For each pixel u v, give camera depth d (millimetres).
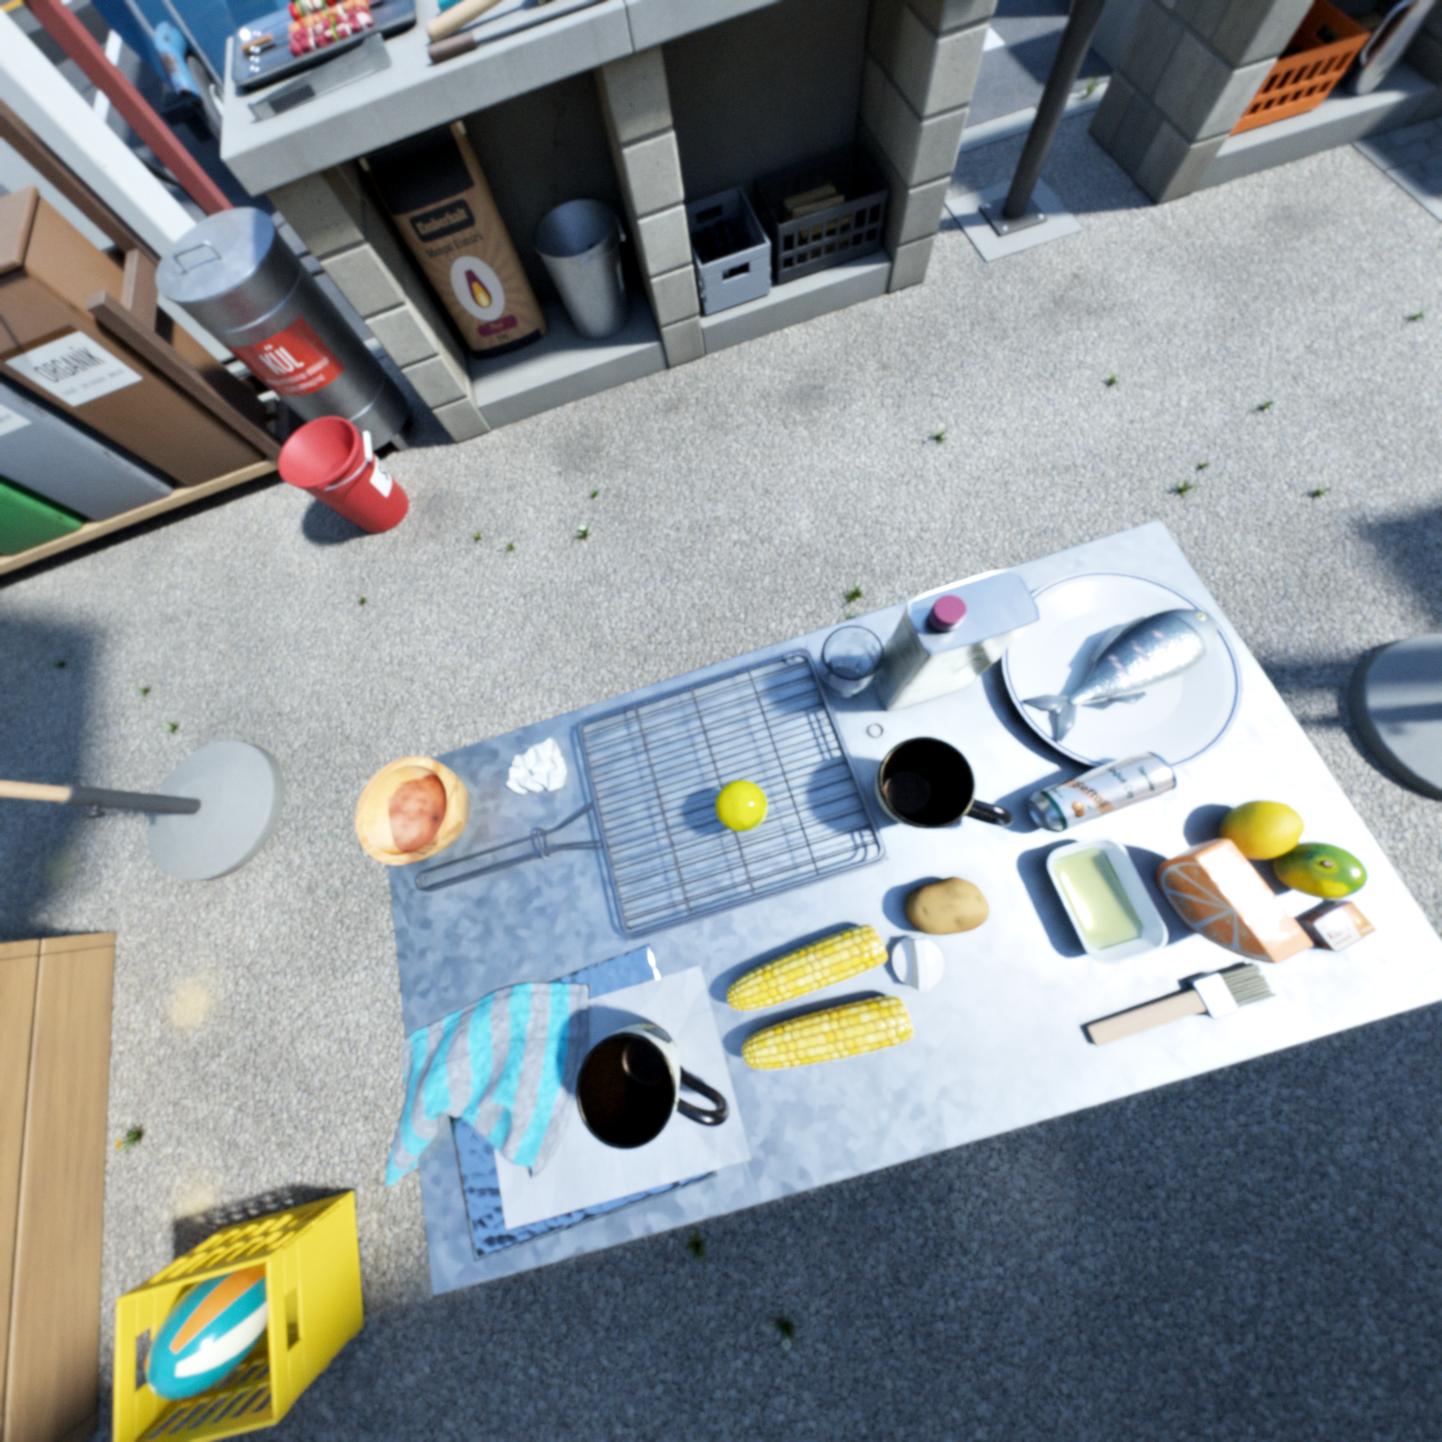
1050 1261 1015
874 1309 1028
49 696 1715
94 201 1293
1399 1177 985
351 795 1475
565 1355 1066
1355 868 450
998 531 1455
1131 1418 940
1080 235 1717
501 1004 545
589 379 1722
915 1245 1048
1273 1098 1042
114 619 1772
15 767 1652
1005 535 1449
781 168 1584
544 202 1546
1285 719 546
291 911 1402
